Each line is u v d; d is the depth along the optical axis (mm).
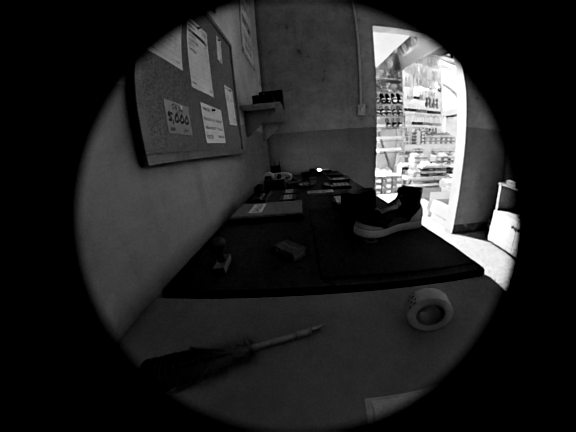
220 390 179
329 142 1769
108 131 246
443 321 214
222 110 679
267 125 1545
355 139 1755
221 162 693
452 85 7583
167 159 366
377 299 289
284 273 374
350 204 627
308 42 1494
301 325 258
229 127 747
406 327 235
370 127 1717
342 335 237
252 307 296
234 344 235
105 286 230
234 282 359
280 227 598
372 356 205
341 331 243
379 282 328
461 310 243
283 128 1736
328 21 1427
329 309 281
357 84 1600
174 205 414
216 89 626
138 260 301
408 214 480
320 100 1653
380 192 3890
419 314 220
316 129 1734
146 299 307
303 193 1019
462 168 1809
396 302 279
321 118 1702
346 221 590
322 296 308
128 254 281
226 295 342
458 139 1799
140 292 296
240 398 172
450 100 9432
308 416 153
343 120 1704
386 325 243
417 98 4157
